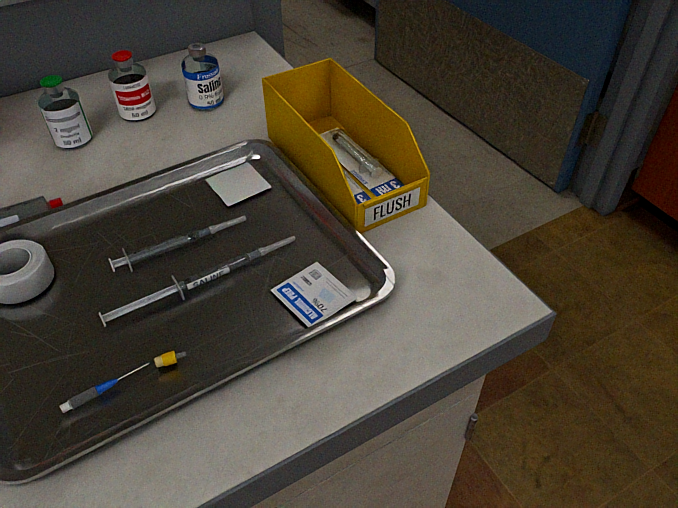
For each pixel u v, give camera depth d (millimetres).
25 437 431
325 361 476
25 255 531
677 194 1714
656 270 1752
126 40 782
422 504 828
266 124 705
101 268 545
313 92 678
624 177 1814
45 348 485
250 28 862
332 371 470
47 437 431
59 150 672
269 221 587
